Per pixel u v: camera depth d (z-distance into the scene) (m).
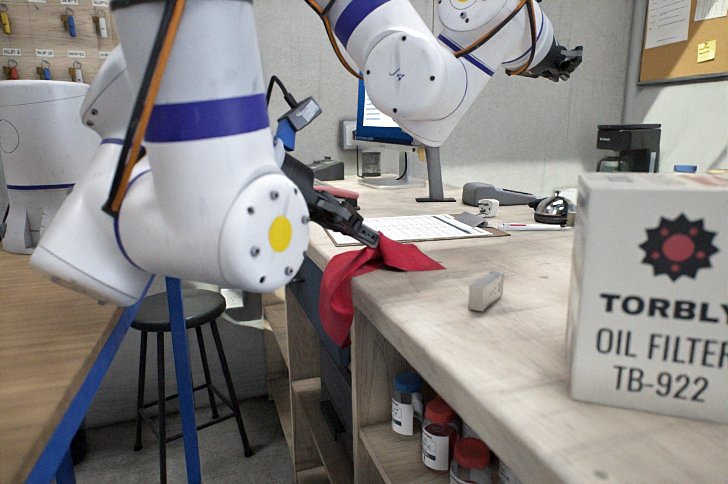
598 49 2.396
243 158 0.361
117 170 0.343
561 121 2.411
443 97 0.583
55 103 0.792
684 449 0.284
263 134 0.375
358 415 0.806
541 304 0.521
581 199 0.354
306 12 1.904
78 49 1.664
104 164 0.451
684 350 0.305
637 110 2.448
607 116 2.499
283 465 1.727
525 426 0.308
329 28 0.610
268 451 1.804
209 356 2.060
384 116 1.610
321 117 2.009
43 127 0.789
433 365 0.410
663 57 2.275
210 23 0.325
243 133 0.357
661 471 0.266
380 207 1.196
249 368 2.132
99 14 1.663
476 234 0.851
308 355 1.477
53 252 0.416
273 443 1.850
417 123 0.718
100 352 0.485
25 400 0.364
